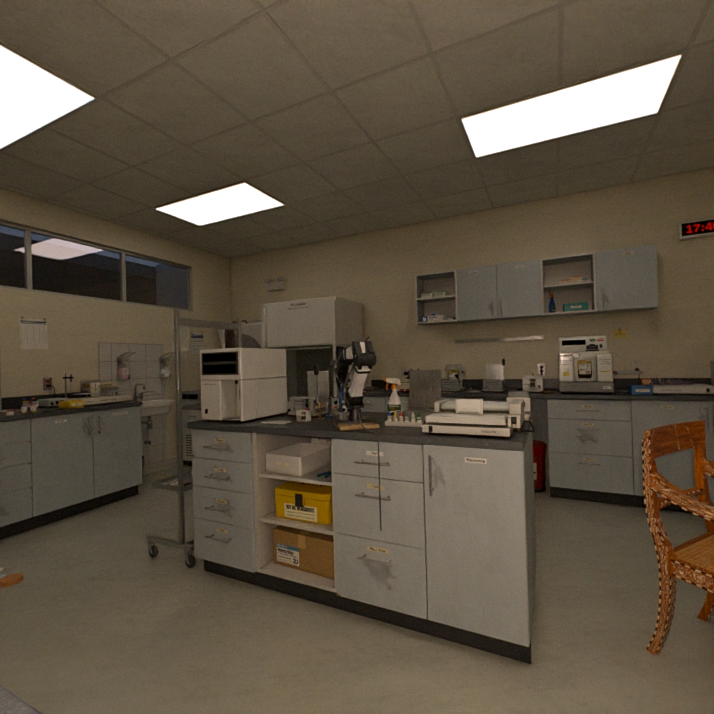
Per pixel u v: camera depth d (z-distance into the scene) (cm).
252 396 227.1
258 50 201.6
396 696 144.3
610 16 187.3
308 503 205.1
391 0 175.7
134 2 173.2
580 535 269.6
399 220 451.0
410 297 464.5
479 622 159.7
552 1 178.5
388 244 476.3
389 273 476.0
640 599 197.4
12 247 486.1
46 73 211.8
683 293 352.0
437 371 229.4
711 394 299.8
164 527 302.7
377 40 197.5
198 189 358.0
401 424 195.0
